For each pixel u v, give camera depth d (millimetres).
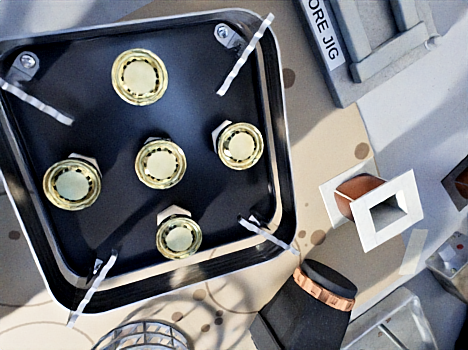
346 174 265
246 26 142
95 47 144
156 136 162
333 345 246
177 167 147
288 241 161
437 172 294
